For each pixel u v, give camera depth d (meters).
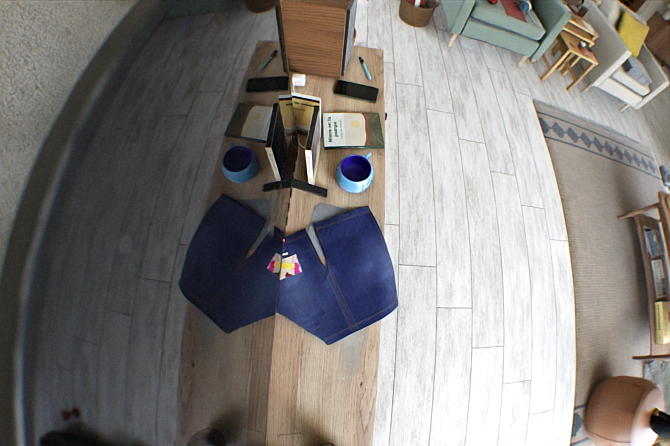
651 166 1.720
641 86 1.477
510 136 1.578
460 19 1.504
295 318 0.617
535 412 1.063
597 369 1.130
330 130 0.794
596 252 1.364
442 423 1.045
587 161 1.593
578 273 1.309
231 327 0.289
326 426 0.562
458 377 1.117
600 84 1.660
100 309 0.096
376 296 0.664
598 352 1.163
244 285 0.335
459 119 1.576
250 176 0.325
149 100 0.119
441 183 1.419
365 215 0.725
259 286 0.417
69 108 0.078
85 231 0.087
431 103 1.597
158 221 0.144
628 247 1.402
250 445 0.361
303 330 0.631
